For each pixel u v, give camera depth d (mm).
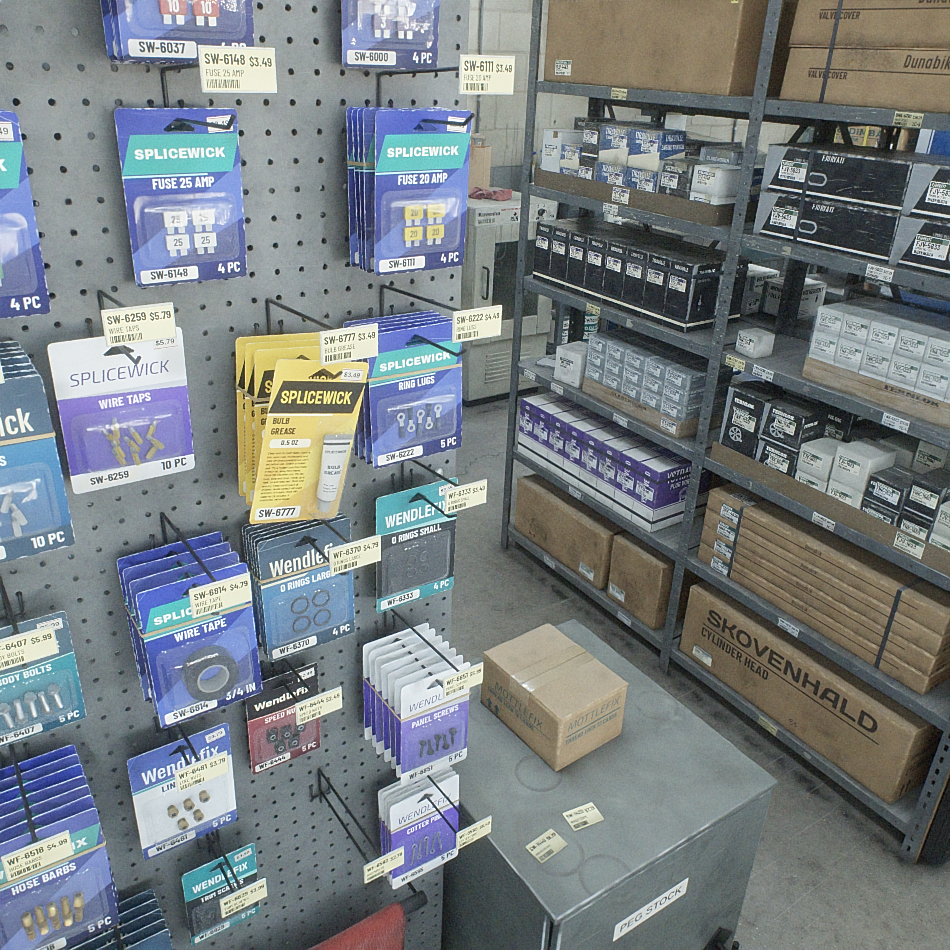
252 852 1063
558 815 1278
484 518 3747
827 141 2281
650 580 2845
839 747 2338
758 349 2306
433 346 882
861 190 1944
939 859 2135
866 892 2122
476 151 4620
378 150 753
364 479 990
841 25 1906
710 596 2646
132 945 957
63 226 715
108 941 996
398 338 855
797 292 2459
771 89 2266
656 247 2616
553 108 5141
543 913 1153
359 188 802
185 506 877
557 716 1314
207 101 745
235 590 732
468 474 4129
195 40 642
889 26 1819
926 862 2208
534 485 3324
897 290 2217
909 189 1854
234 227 767
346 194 843
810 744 2422
